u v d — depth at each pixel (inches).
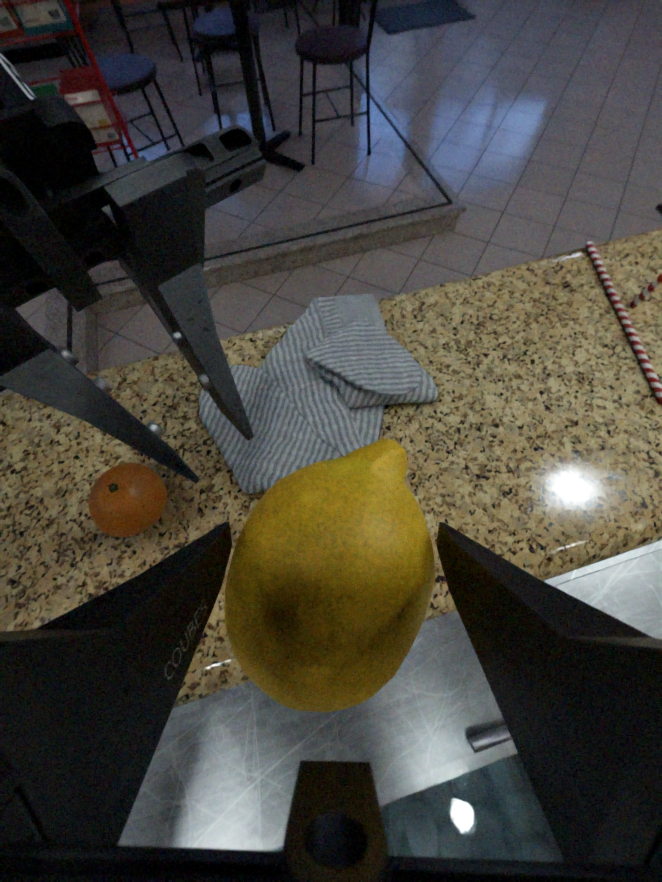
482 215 81.77
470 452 10.88
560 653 2.57
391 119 90.77
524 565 9.51
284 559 4.00
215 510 10.40
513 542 9.71
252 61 69.06
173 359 12.84
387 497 4.38
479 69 112.02
